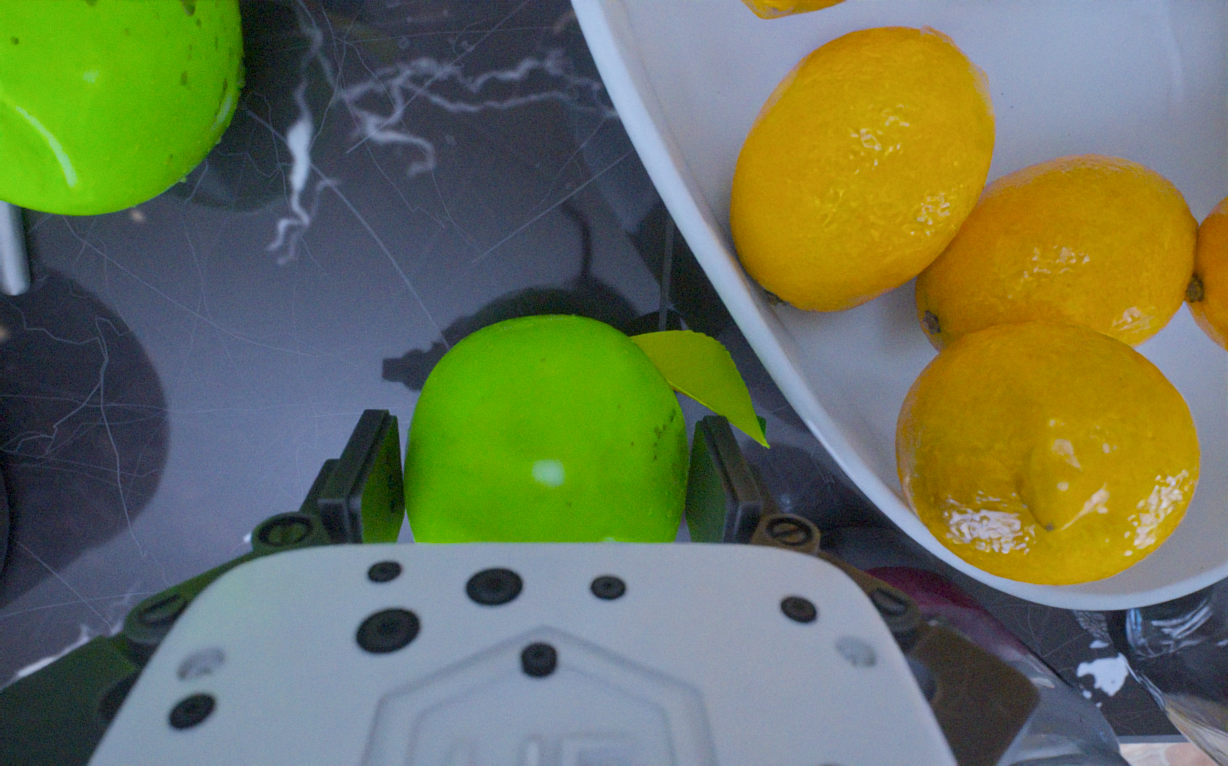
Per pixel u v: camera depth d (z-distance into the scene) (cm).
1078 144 22.4
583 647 9.2
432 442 16.4
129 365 21.9
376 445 15.6
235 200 21.1
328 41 20.3
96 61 13.7
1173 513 14.0
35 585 23.3
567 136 21.7
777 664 9.1
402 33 20.5
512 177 21.8
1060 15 21.4
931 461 15.4
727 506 14.6
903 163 15.9
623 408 16.4
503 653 8.9
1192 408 23.6
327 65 20.5
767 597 10.2
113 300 21.4
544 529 15.3
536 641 9.1
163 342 21.8
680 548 11.0
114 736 7.9
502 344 17.0
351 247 21.8
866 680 9.1
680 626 9.5
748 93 21.0
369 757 7.6
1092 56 21.8
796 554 11.1
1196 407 23.5
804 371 18.8
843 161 16.1
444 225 21.9
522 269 22.5
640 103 15.1
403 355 22.7
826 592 10.5
